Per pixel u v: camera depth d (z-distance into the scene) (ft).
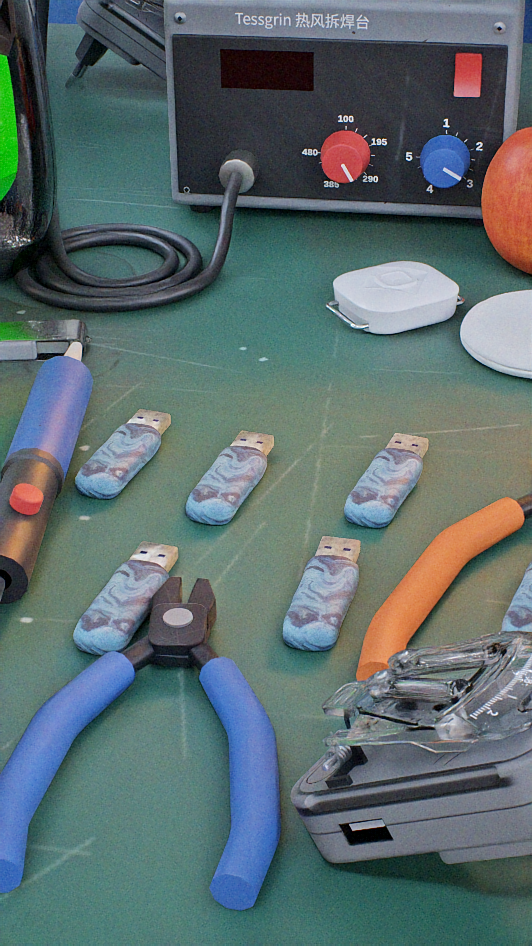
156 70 2.912
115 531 1.760
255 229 2.448
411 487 1.803
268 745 1.410
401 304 2.124
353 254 2.365
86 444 1.918
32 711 1.508
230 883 1.280
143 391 2.025
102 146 2.760
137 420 1.918
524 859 1.337
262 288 2.272
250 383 2.038
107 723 1.492
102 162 2.696
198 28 2.340
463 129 2.349
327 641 1.564
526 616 1.572
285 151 2.408
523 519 1.729
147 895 1.310
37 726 1.428
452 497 1.807
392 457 1.825
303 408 1.983
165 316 2.203
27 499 1.679
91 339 2.111
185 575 1.689
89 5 2.886
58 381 1.914
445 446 1.901
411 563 1.701
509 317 2.104
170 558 1.678
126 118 2.877
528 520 1.766
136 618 1.591
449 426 1.940
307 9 2.302
